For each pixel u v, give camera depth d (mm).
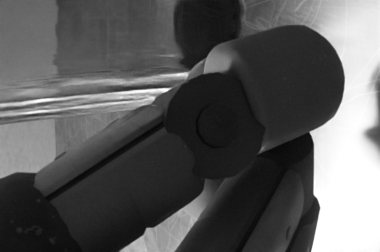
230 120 63
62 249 55
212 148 63
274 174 76
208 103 63
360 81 131
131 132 61
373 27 124
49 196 56
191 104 62
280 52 66
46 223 54
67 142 364
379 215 129
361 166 133
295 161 77
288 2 152
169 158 60
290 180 75
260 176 75
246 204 70
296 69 66
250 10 169
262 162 78
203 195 124
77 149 61
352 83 133
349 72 134
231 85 64
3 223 53
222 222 68
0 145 803
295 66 66
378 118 127
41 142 845
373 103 128
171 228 234
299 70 66
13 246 53
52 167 59
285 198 73
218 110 63
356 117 133
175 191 61
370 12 125
